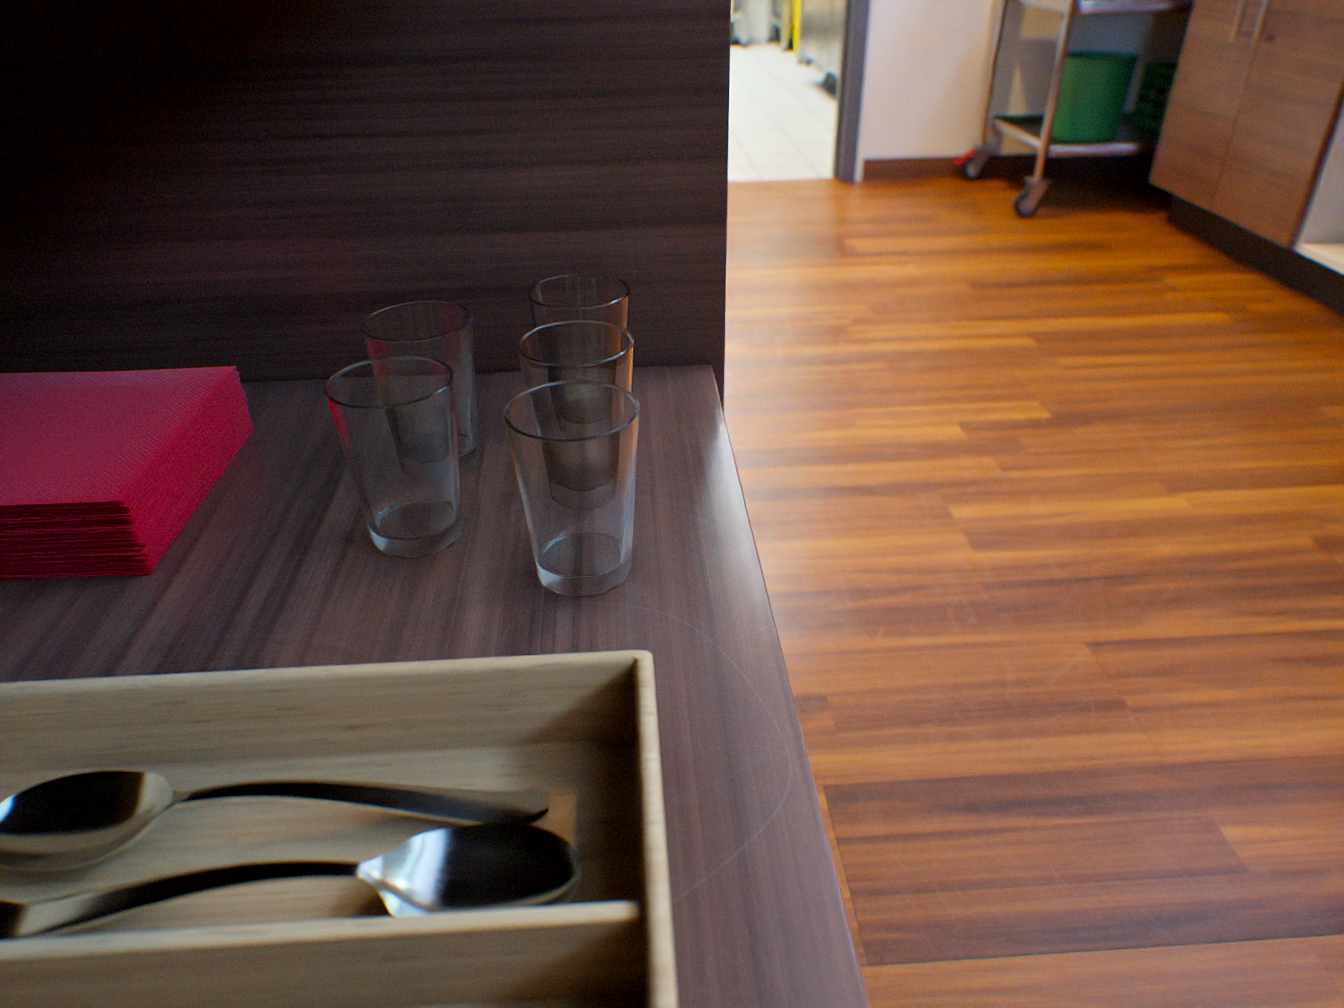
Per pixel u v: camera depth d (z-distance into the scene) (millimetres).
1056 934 808
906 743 996
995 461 1501
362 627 439
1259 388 1710
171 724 346
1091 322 1996
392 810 324
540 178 613
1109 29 2880
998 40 2835
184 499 516
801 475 1475
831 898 314
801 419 1637
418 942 260
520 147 602
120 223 612
